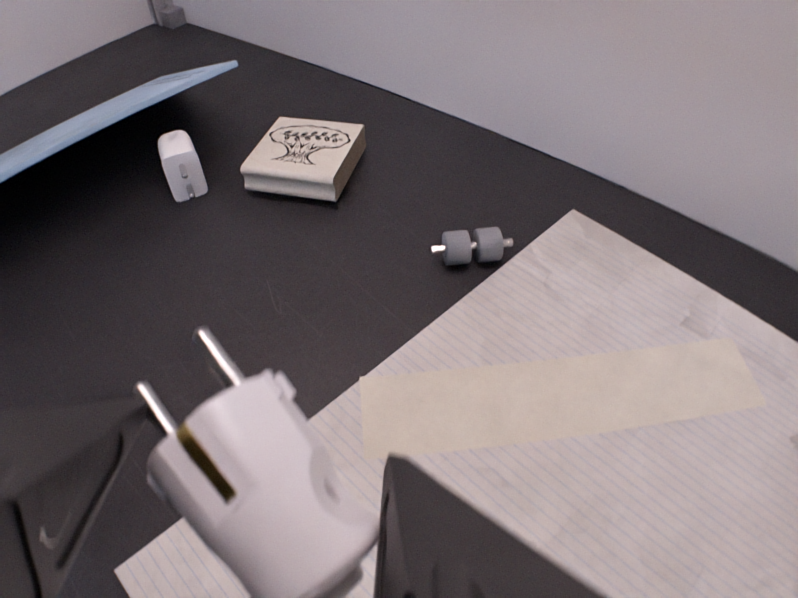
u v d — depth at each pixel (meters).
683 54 0.365
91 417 0.097
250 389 0.105
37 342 0.368
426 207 0.456
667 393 0.329
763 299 0.379
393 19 0.526
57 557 0.080
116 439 0.101
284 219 0.450
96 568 0.263
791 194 0.368
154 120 0.573
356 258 0.417
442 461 0.305
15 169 0.381
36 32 0.654
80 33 0.705
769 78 0.332
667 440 0.308
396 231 0.436
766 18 0.309
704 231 0.431
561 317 0.373
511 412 0.324
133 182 0.495
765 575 0.249
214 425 0.098
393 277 0.403
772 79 0.331
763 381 0.331
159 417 0.114
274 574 0.092
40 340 0.369
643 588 0.252
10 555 0.064
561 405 0.326
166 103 0.599
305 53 0.645
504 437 0.313
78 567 0.263
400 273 0.405
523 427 0.317
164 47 0.715
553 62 0.442
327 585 0.092
